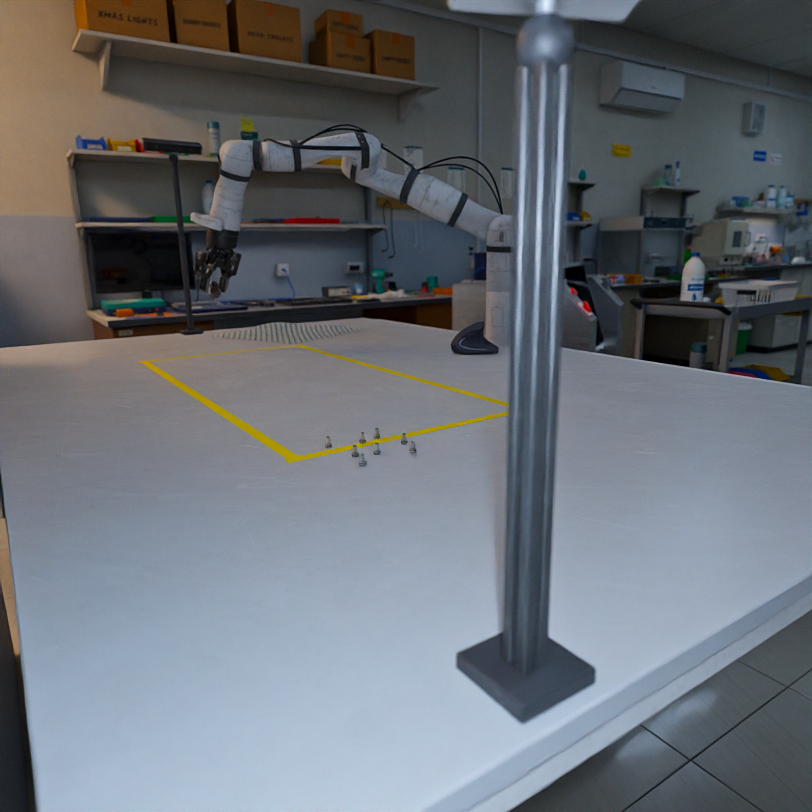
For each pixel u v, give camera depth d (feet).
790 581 1.579
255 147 4.933
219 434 2.933
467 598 1.527
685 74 18.159
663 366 4.396
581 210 16.667
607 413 3.189
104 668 1.291
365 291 13.758
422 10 13.117
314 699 1.192
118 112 10.514
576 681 1.179
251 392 3.796
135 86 10.577
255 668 1.283
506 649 1.227
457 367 4.484
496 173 15.102
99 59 10.110
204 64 10.830
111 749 1.079
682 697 4.977
